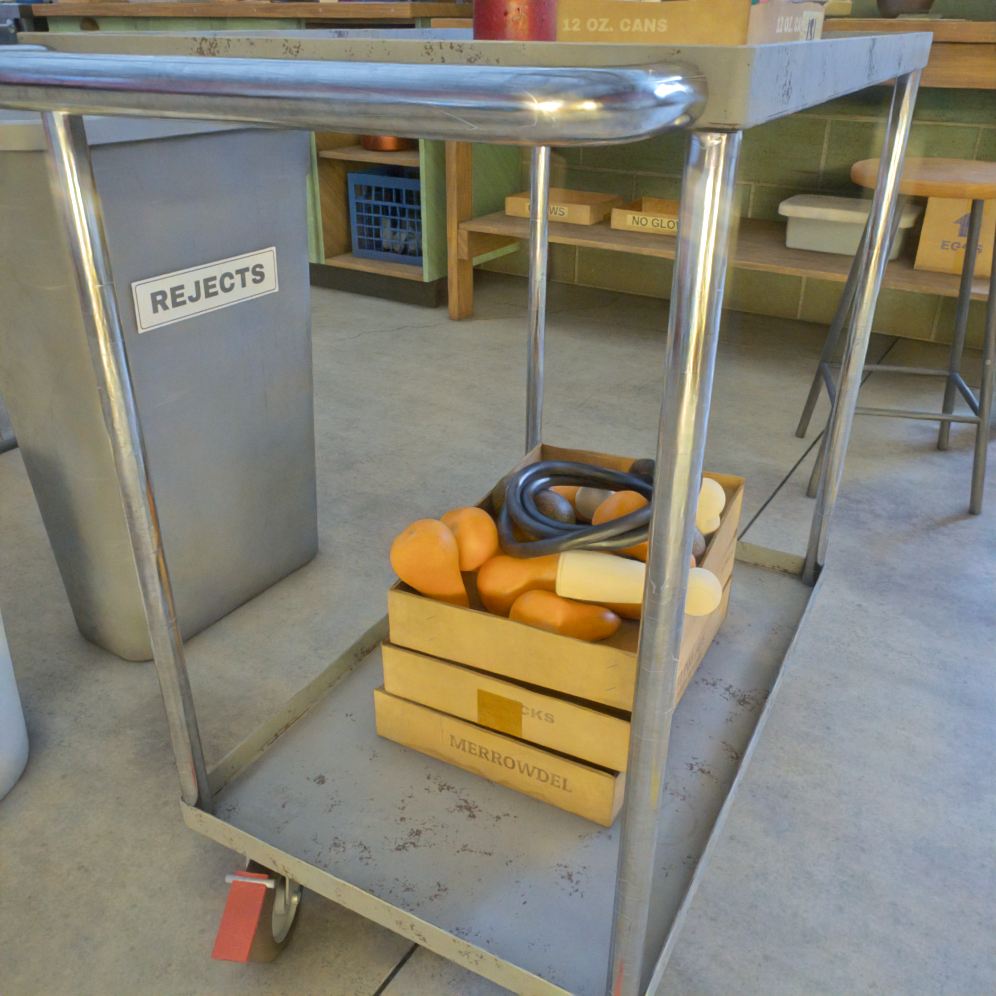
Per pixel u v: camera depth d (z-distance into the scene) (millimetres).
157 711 1276
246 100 383
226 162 1211
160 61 404
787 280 2932
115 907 995
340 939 962
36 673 1349
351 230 3166
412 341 2747
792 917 989
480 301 3140
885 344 2747
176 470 1297
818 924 981
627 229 2706
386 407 2279
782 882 1029
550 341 2754
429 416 2229
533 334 1298
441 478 1929
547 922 784
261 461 1441
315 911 992
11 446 1631
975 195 1550
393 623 905
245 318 1325
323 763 950
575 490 1112
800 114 2724
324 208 3109
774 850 1069
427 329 2854
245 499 1435
